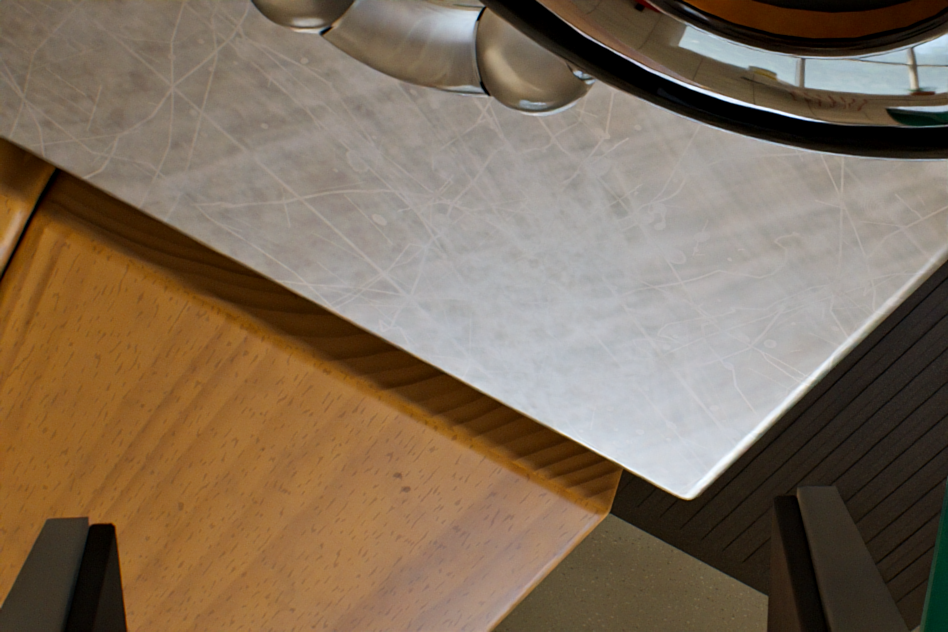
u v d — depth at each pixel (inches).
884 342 70.27
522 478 17.55
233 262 17.11
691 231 15.10
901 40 8.55
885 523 77.08
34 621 6.41
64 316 17.30
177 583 19.78
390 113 14.90
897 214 14.57
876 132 10.31
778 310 15.49
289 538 18.87
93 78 15.27
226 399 17.63
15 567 20.17
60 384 17.96
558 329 16.14
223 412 17.76
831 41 8.66
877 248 14.84
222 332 17.01
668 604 83.68
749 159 14.50
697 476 17.05
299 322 17.13
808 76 9.35
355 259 16.06
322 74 14.77
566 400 16.72
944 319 68.92
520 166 15.00
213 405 17.72
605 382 16.46
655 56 9.61
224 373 17.39
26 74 15.39
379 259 16.00
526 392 16.75
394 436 17.51
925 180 14.30
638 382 16.38
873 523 77.11
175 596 19.94
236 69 14.91
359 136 15.13
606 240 15.35
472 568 18.61
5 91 15.56
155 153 15.70
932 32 8.48
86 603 6.53
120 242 16.70
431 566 18.72
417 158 15.16
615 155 14.73
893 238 14.74
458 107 14.72
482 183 15.20
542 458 17.61
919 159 10.22
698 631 84.55
